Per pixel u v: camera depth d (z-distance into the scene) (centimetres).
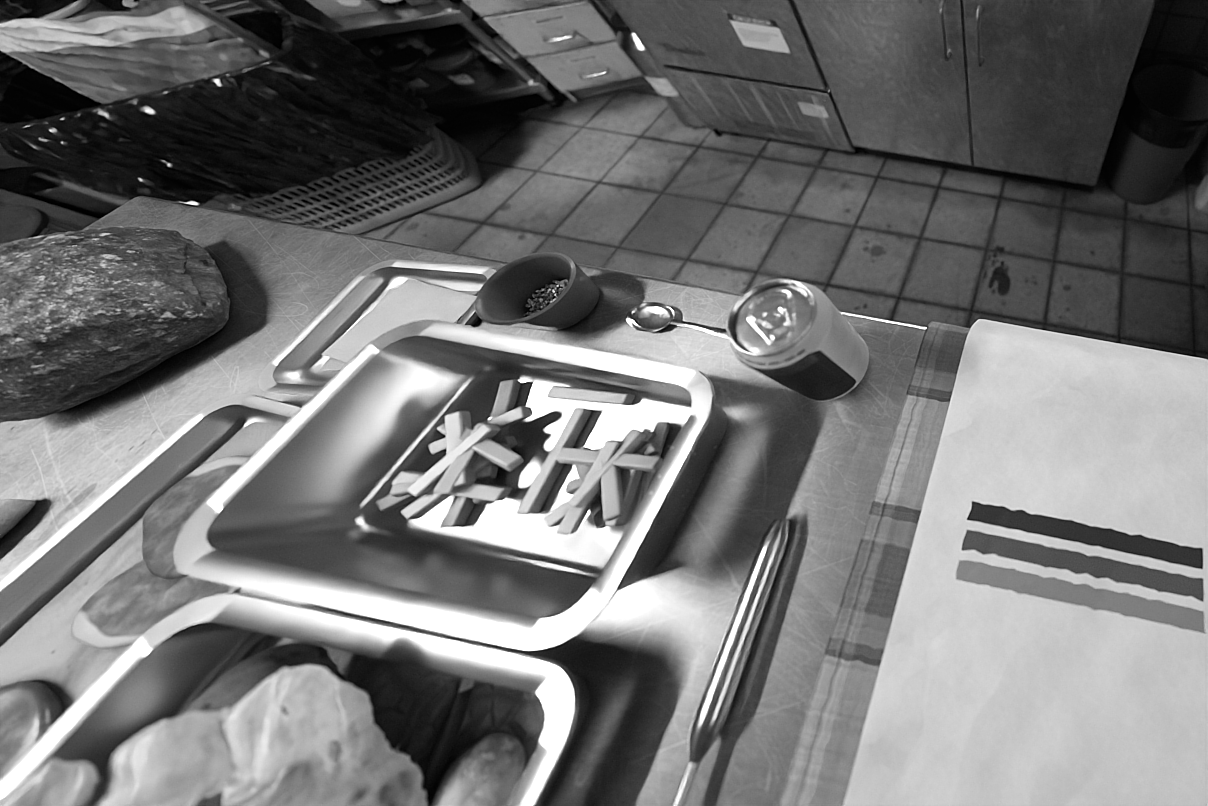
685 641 27.7
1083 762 25.7
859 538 31.1
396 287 42.6
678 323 37.8
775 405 35.5
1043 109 127.3
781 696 26.7
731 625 26.9
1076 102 123.1
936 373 37.3
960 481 33.1
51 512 32.3
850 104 138.8
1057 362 38.0
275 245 44.5
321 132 115.5
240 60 106.9
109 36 95.5
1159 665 28.3
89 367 34.6
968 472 33.4
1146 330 137.7
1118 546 31.5
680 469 27.3
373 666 25.9
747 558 30.1
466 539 29.5
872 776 24.9
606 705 26.0
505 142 162.4
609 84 177.5
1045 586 30.0
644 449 31.5
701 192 155.6
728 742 25.5
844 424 35.1
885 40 116.1
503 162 157.4
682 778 24.7
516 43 151.7
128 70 99.0
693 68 138.3
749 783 24.8
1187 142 133.1
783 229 149.5
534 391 34.6
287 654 23.4
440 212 145.0
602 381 33.6
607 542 29.9
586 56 163.6
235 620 24.2
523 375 35.1
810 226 150.8
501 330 37.4
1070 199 164.1
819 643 28.1
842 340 30.5
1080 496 33.0
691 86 145.9
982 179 166.7
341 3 132.1
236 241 44.5
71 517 32.2
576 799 24.1
